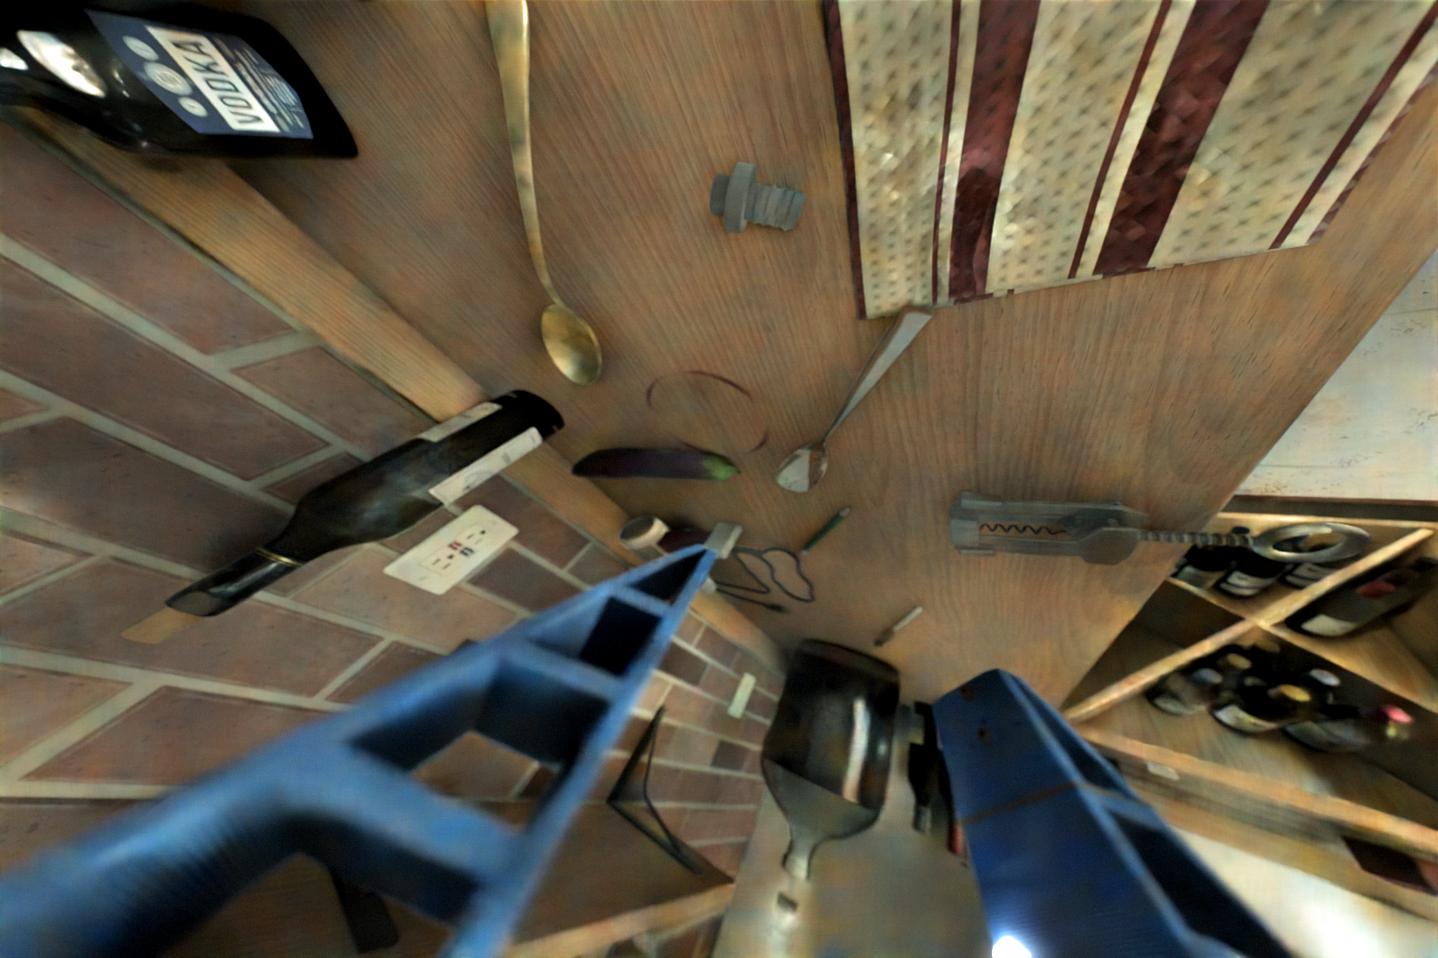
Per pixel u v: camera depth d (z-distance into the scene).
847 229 0.165
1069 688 0.516
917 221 0.151
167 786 0.265
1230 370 0.156
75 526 0.236
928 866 0.821
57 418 0.231
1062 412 0.197
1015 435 0.219
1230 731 0.842
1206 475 0.197
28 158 0.224
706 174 0.167
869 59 0.121
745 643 0.908
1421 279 0.171
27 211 0.224
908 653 0.660
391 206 0.250
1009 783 0.052
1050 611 0.367
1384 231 0.114
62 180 0.233
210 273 0.278
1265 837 0.712
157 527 0.260
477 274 0.273
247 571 0.239
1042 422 0.206
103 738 0.243
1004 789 0.053
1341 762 0.759
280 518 0.306
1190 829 0.746
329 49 0.182
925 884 0.802
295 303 0.302
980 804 0.054
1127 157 0.118
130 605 0.251
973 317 0.175
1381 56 0.091
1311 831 0.651
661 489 0.469
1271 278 0.130
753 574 0.604
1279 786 0.585
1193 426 0.179
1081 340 0.167
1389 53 0.090
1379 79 0.093
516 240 0.235
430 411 0.378
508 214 0.222
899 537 0.357
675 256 0.205
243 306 0.290
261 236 0.288
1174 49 0.101
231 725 0.285
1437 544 0.807
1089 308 0.156
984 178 0.134
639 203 0.189
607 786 0.581
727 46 0.132
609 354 0.293
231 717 0.285
